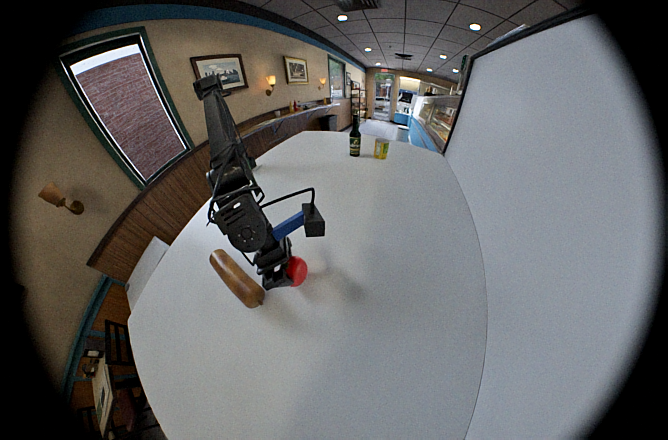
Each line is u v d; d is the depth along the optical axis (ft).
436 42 2.594
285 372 0.519
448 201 1.479
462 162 1.656
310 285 0.957
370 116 18.209
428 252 1.065
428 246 1.103
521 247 0.463
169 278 0.824
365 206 1.449
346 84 9.403
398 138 8.887
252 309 0.804
